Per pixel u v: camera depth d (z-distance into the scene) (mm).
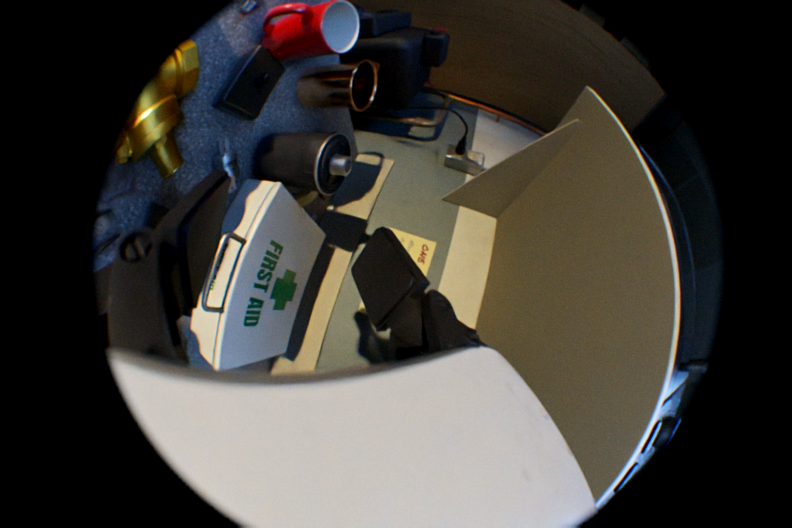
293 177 183
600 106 100
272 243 199
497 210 427
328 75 164
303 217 250
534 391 147
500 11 167
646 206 68
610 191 112
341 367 359
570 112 168
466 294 412
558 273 185
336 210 440
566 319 149
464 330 74
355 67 156
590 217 143
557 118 483
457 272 423
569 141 181
